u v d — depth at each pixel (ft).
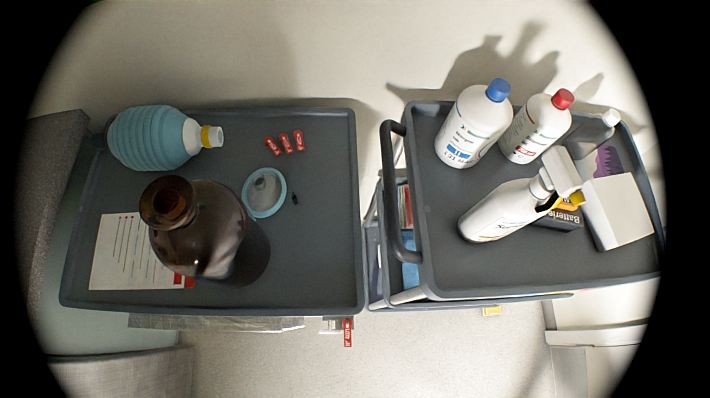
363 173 3.124
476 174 1.839
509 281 1.595
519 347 4.216
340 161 1.889
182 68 1.733
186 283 1.570
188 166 1.838
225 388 3.895
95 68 1.636
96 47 1.487
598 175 1.878
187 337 4.119
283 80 1.883
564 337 3.852
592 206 1.675
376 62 1.759
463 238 1.662
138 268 1.586
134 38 1.482
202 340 4.116
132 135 1.484
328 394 3.929
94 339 2.216
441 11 1.424
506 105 1.444
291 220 1.730
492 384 4.018
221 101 2.042
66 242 1.986
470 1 1.358
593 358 3.292
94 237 1.642
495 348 4.209
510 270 1.618
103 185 1.770
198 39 1.545
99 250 1.611
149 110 1.523
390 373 4.056
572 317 3.779
